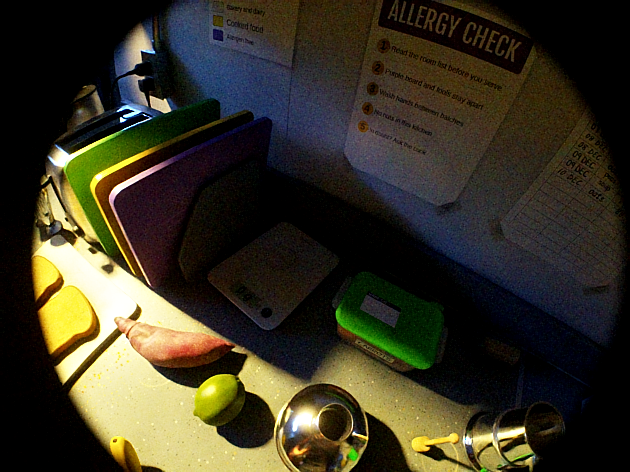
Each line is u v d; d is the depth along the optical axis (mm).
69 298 376
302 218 612
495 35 266
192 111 436
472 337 496
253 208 545
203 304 451
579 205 327
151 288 450
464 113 341
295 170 566
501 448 310
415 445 353
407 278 558
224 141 381
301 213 603
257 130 436
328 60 389
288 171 578
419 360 378
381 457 347
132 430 306
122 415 315
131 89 682
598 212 315
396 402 402
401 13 302
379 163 455
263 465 317
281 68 435
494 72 293
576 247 361
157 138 406
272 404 370
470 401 419
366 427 320
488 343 450
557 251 382
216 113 490
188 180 363
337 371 419
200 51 490
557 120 287
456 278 492
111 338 379
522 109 303
